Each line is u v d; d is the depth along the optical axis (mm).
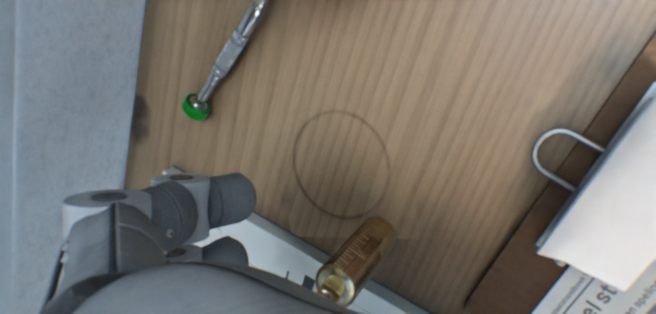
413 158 280
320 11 285
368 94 284
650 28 211
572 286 251
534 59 237
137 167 401
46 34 299
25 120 311
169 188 169
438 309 297
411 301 305
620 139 206
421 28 259
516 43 239
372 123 287
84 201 139
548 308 260
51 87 318
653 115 201
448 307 294
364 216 306
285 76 308
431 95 266
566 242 233
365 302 307
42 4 289
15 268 356
